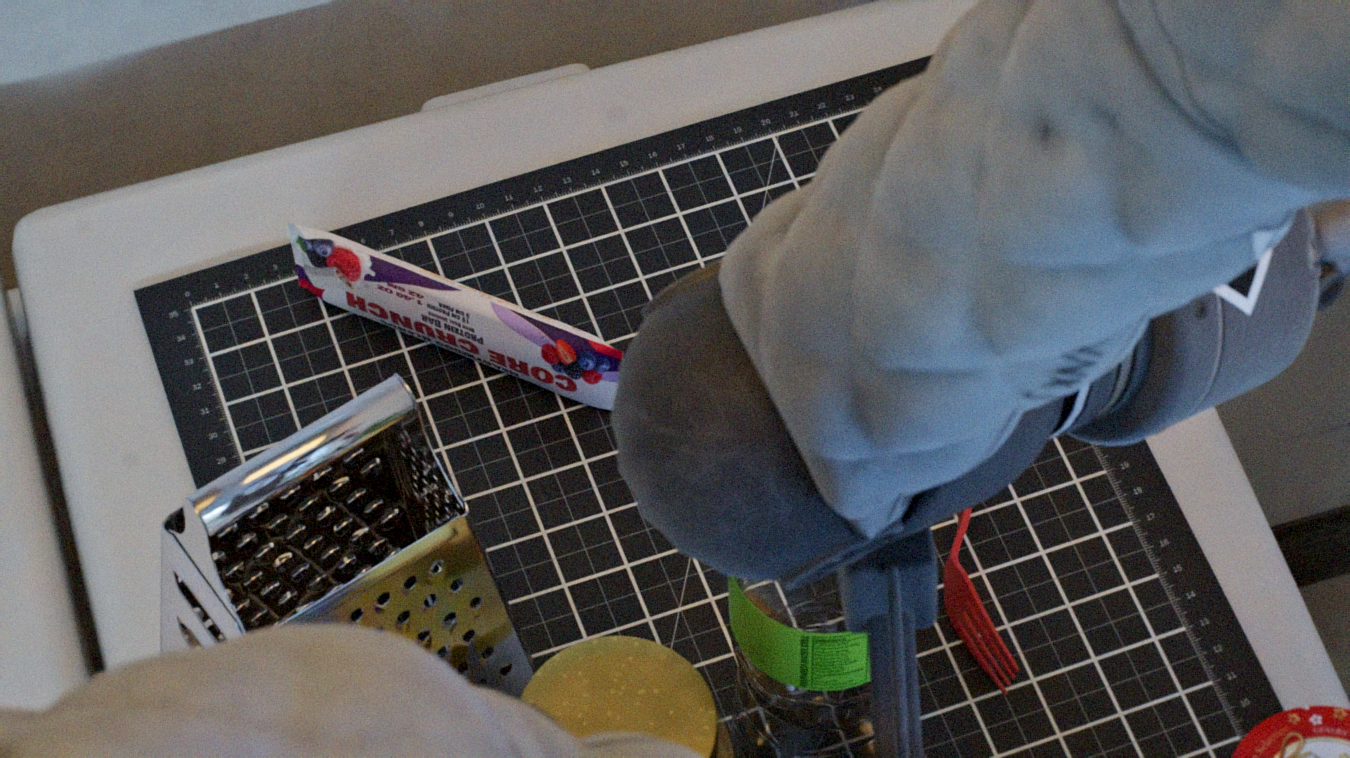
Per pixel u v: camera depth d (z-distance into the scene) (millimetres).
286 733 471
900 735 812
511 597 1251
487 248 1344
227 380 1310
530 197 1358
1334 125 528
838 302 675
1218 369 818
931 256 643
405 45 1550
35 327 1338
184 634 1171
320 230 1298
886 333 662
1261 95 541
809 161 1365
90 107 1518
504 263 1339
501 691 1164
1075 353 655
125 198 1368
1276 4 521
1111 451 1281
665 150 1370
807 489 748
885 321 660
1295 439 2122
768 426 743
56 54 1481
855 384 688
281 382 1309
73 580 1350
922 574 826
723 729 1217
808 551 759
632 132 1381
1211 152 567
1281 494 2178
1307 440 2128
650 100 1390
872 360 677
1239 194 575
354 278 1296
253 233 1356
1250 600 1246
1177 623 1237
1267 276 817
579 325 1321
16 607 1257
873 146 658
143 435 1300
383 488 1179
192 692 469
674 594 1250
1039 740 1210
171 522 1094
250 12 1498
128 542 1272
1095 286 621
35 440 1317
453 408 1300
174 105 1535
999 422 700
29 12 1453
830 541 759
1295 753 1081
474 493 1277
